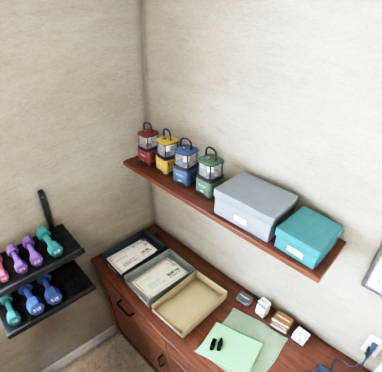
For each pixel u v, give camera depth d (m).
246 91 0.995
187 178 1.168
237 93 1.026
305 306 1.161
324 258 0.853
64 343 1.653
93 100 1.230
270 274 1.251
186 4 1.021
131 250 1.625
